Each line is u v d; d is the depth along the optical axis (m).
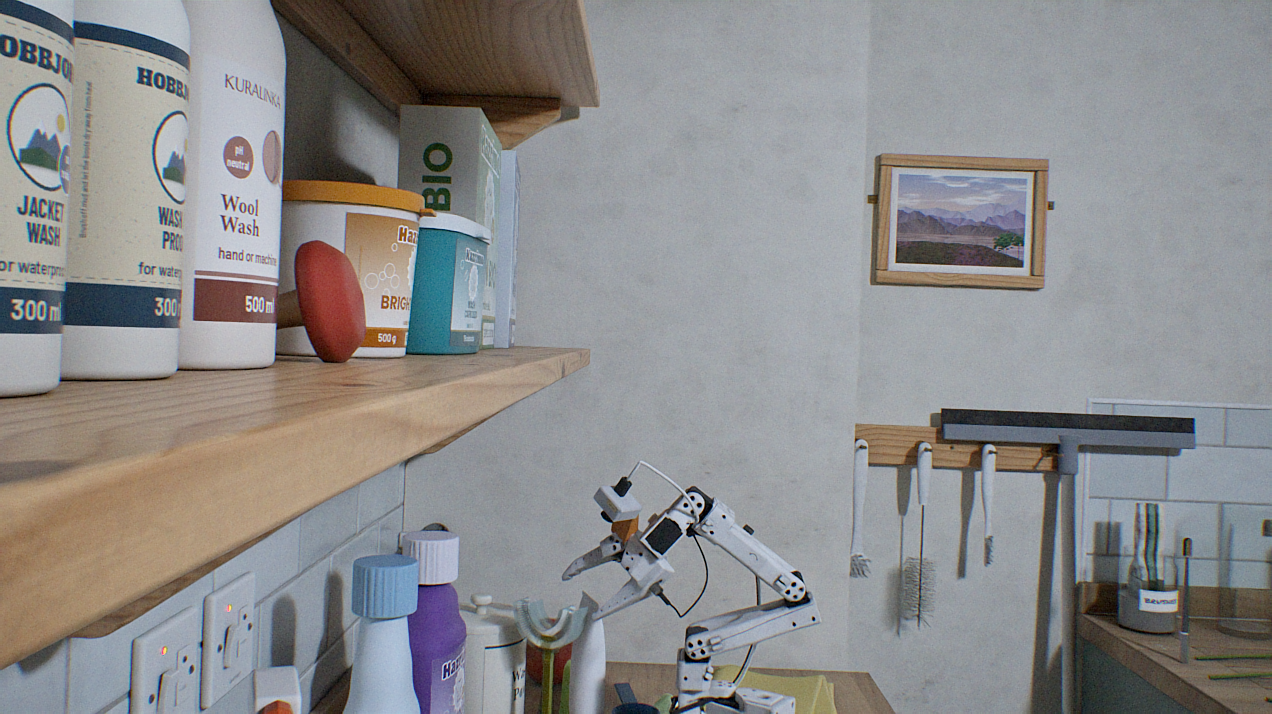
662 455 1.452
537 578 1.455
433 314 0.775
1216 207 1.900
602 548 1.104
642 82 1.453
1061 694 1.902
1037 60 1.904
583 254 1.454
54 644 0.587
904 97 1.907
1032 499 1.903
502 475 1.455
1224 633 1.785
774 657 1.450
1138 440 1.859
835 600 1.449
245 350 0.431
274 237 0.454
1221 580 1.899
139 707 0.675
